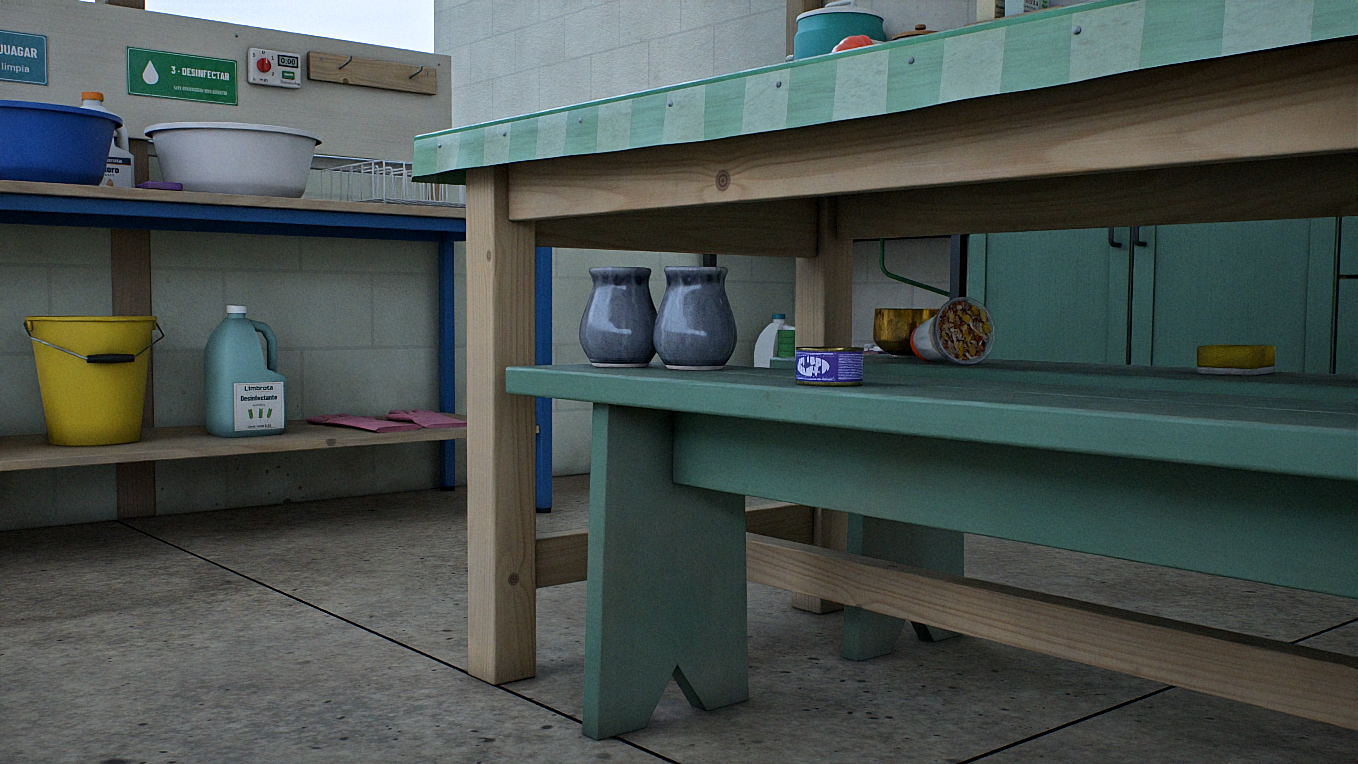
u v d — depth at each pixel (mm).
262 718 1591
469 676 1776
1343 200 1496
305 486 3328
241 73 3128
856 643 1864
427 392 3544
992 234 3228
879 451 1313
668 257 4076
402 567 2507
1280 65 915
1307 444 864
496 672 1731
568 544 1818
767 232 2037
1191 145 969
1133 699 1704
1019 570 2519
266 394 2848
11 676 1761
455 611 2151
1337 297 2601
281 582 2365
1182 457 932
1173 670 1329
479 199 1710
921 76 1074
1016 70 1001
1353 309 2568
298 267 3282
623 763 1443
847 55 1140
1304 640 2001
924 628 1966
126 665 1818
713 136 1276
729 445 1486
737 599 1654
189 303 3108
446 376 3508
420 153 1732
